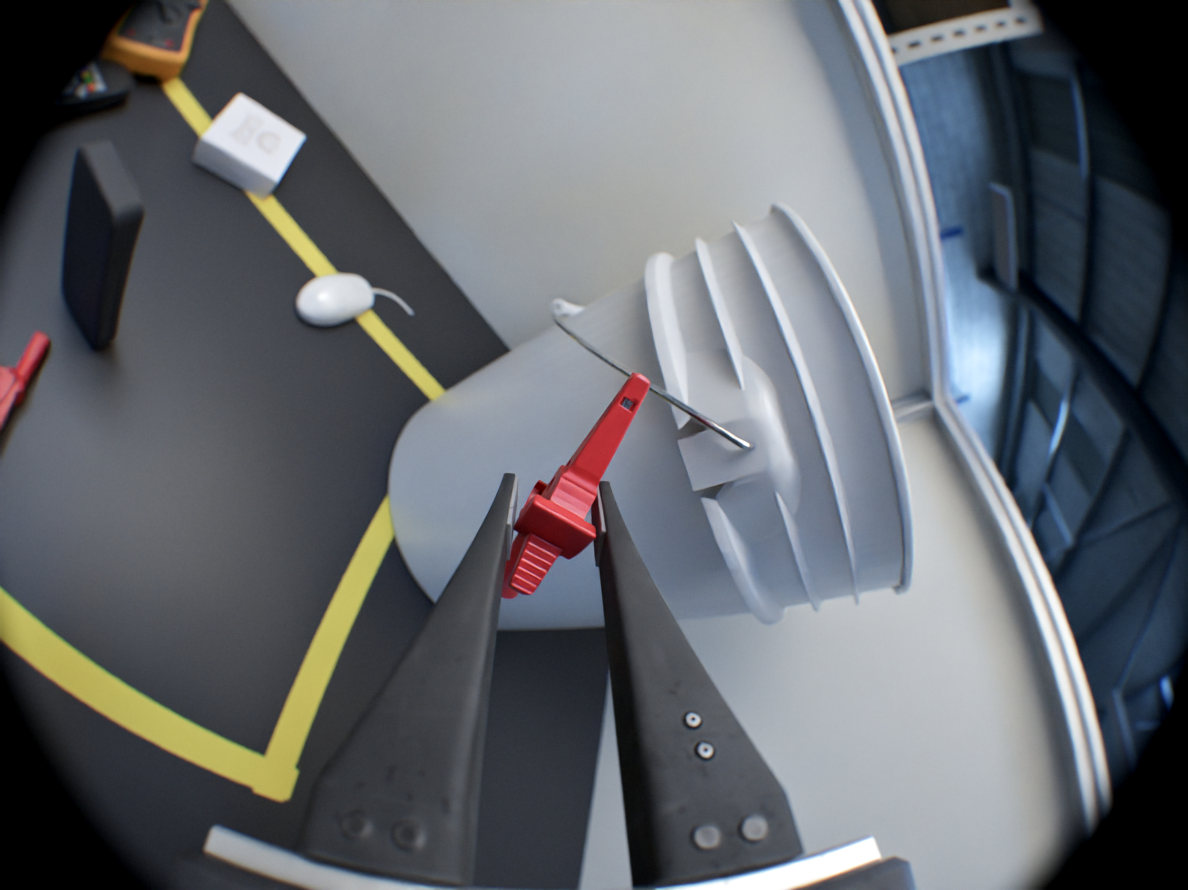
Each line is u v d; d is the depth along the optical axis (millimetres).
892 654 374
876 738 326
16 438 113
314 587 273
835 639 425
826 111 322
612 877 350
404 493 340
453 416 331
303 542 277
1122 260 2216
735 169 387
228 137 241
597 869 364
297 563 267
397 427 389
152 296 205
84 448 153
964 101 3301
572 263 493
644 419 228
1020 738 232
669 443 221
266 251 298
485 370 354
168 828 117
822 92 309
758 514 203
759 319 200
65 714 99
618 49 316
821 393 182
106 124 156
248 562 235
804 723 381
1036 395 5312
